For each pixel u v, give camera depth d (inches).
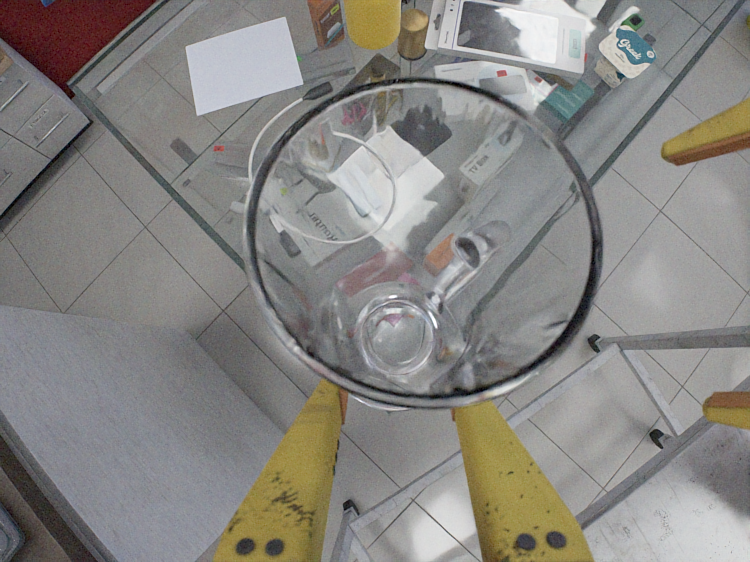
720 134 4.01
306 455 5.07
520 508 4.12
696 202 60.25
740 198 60.26
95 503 21.45
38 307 59.33
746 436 21.97
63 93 60.49
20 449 20.52
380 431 55.61
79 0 54.82
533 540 3.72
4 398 21.75
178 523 25.62
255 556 3.72
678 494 21.55
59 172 63.09
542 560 3.54
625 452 54.40
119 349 38.11
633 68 19.99
